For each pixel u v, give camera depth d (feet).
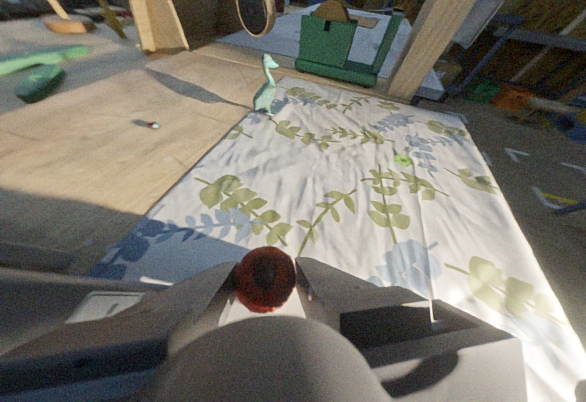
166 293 0.234
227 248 0.478
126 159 0.642
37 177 0.561
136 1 1.290
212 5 1.937
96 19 2.006
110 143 0.684
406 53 1.050
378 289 0.195
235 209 0.554
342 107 1.043
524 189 4.676
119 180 0.583
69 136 0.686
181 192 0.574
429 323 0.165
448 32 0.895
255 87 1.103
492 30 6.987
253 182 0.628
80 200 0.527
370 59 1.719
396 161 0.779
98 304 0.226
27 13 4.446
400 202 0.635
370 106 1.086
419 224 0.584
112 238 0.469
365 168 0.731
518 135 6.512
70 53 1.379
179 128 0.781
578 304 2.985
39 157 0.610
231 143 0.747
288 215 0.559
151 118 0.806
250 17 1.188
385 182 0.692
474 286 0.479
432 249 0.533
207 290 0.240
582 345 2.626
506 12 5.194
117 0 9.005
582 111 6.709
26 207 0.498
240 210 0.554
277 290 0.315
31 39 1.551
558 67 7.194
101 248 0.451
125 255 0.444
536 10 6.413
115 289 0.246
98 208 0.517
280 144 0.774
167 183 0.594
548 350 0.405
